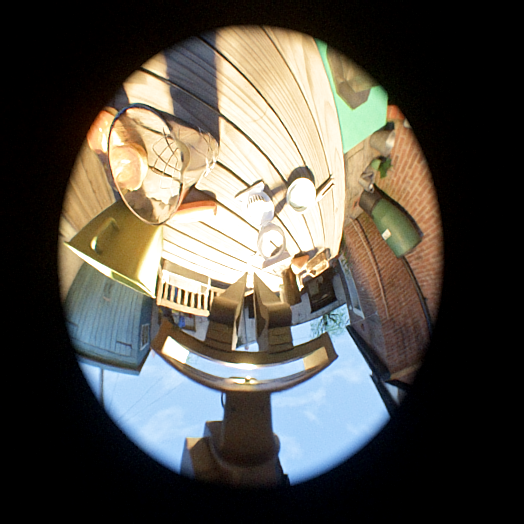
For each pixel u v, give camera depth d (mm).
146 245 107
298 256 451
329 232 317
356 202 695
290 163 132
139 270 82
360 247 886
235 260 406
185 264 379
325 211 230
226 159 123
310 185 155
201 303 2397
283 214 250
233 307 56
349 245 1259
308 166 129
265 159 131
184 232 241
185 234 253
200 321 2096
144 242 101
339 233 324
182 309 789
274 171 152
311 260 507
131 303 448
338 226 284
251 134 86
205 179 145
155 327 965
